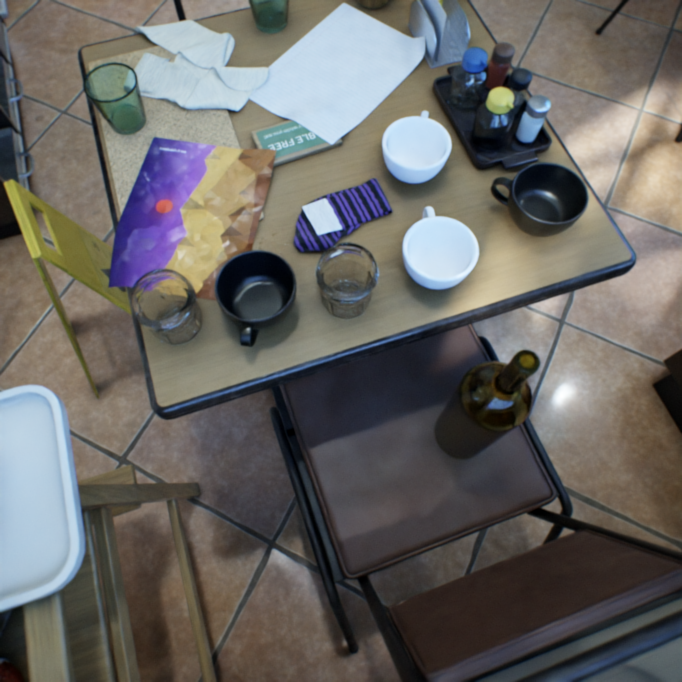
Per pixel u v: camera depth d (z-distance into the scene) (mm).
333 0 1052
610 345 1532
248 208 855
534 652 1116
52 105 1919
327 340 769
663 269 1626
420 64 981
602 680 860
